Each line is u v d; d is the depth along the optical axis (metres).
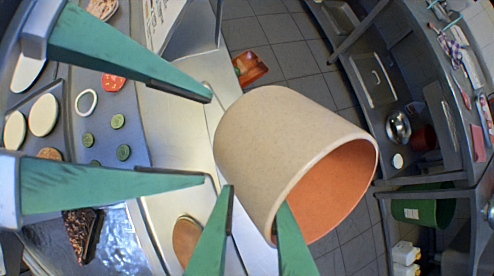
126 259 0.351
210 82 0.443
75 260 0.325
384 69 1.358
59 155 0.352
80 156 0.373
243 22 1.522
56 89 0.387
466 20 0.668
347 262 1.291
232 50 1.460
